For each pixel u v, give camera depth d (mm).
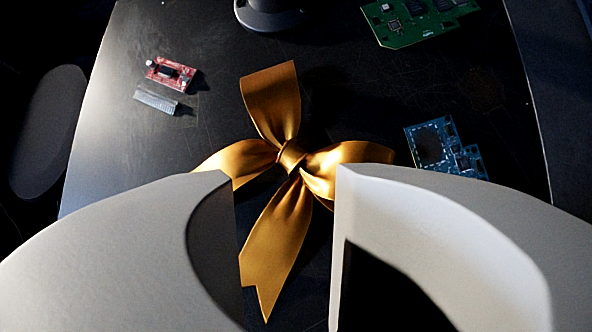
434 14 211
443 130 187
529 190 165
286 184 193
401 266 54
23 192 586
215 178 66
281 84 194
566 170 160
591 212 149
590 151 158
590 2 177
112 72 267
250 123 218
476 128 183
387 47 212
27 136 625
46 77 675
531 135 173
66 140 586
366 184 62
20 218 1210
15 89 1508
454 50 201
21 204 1232
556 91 174
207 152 219
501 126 179
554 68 179
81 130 256
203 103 232
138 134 238
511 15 197
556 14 189
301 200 186
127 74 261
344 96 209
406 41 209
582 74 172
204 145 221
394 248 56
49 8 861
